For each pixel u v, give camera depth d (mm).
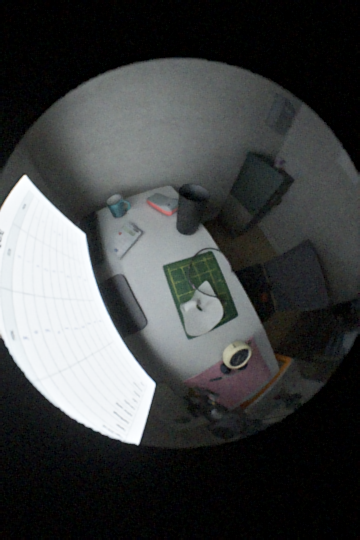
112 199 462
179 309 375
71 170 287
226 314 376
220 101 222
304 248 414
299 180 658
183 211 366
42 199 122
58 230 176
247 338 338
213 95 186
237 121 354
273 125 302
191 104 238
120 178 495
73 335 102
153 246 464
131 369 158
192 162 609
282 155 663
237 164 749
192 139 448
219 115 314
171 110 255
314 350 653
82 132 177
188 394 226
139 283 401
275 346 847
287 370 215
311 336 815
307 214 751
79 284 192
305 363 353
